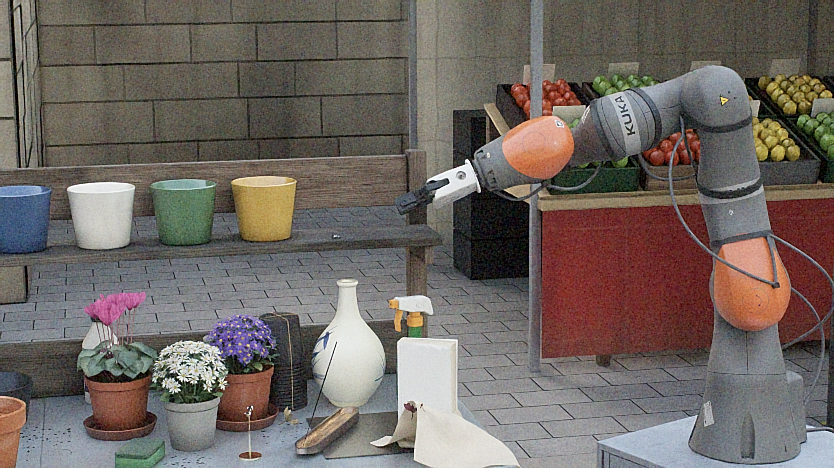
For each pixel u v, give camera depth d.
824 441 3.327
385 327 3.304
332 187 3.221
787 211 6.520
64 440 2.883
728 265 3.083
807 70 9.152
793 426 3.250
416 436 2.687
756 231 3.129
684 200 6.408
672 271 6.448
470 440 2.778
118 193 2.971
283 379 3.039
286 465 2.733
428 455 2.693
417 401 2.736
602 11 8.807
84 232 2.985
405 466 2.723
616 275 6.394
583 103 6.993
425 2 8.563
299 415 3.030
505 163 3.095
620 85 7.008
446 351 2.868
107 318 2.851
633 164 6.392
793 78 7.245
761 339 3.241
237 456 2.784
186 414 2.788
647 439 3.349
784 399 3.223
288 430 2.935
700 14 8.947
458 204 8.512
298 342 3.057
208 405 2.797
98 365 2.858
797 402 3.309
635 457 3.241
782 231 6.531
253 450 2.817
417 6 8.557
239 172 3.171
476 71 8.702
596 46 8.837
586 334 6.411
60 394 3.169
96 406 2.886
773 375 3.197
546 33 8.755
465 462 2.733
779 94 7.088
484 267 8.322
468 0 8.617
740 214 3.134
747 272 3.089
